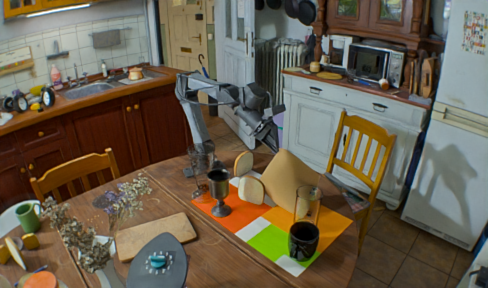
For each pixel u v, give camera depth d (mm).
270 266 835
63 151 1853
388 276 1595
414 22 1676
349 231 953
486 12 1120
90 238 536
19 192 1685
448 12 1720
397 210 2147
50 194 1873
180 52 4430
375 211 2151
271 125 981
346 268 812
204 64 4075
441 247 1750
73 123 1850
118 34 2382
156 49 2653
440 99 1515
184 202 1115
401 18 1790
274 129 983
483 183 1450
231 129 3586
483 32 1182
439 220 1750
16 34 1797
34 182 1033
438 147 1619
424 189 1777
